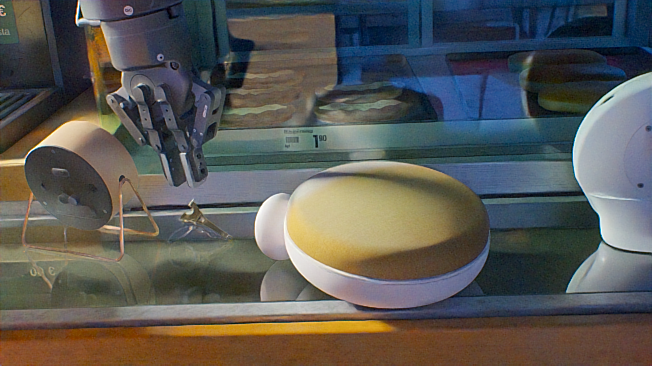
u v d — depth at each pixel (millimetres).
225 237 792
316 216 650
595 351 634
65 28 1105
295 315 654
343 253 618
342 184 689
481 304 652
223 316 658
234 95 1106
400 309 652
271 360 647
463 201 676
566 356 637
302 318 655
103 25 697
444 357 641
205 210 874
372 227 630
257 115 1010
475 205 676
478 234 644
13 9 1055
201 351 646
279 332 640
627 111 681
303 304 667
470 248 633
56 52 1074
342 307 659
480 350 637
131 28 683
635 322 627
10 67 1083
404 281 614
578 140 718
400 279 615
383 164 738
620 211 727
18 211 890
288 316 654
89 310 675
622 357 636
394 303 627
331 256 623
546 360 639
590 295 657
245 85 1155
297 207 668
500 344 635
